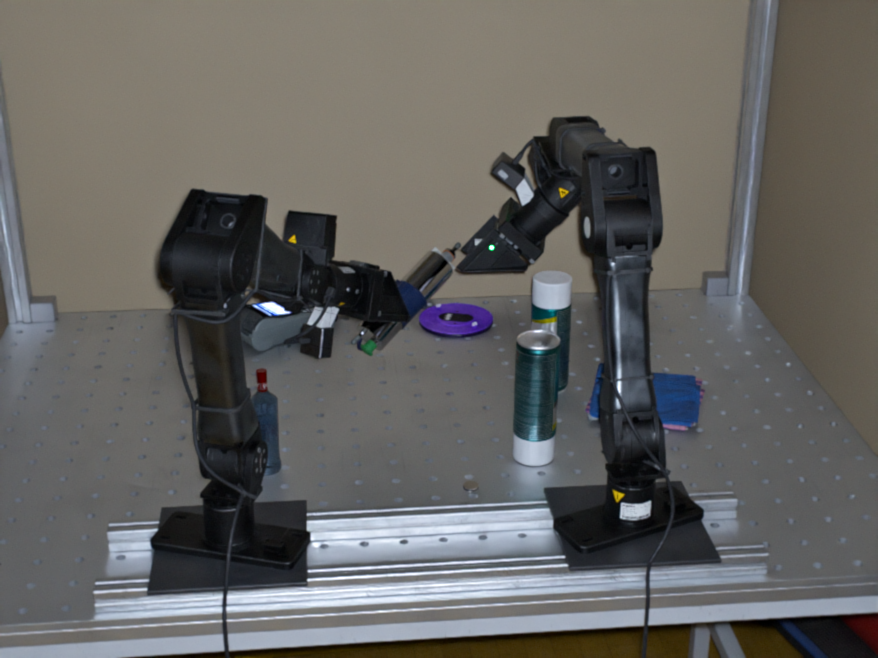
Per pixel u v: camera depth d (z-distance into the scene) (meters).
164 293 2.406
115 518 1.783
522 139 2.352
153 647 1.619
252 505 1.636
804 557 1.700
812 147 2.132
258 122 2.295
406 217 2.391
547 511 1.748
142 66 2.237
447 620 1.632
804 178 2.172
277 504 1.746
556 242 2.438
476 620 1.649
